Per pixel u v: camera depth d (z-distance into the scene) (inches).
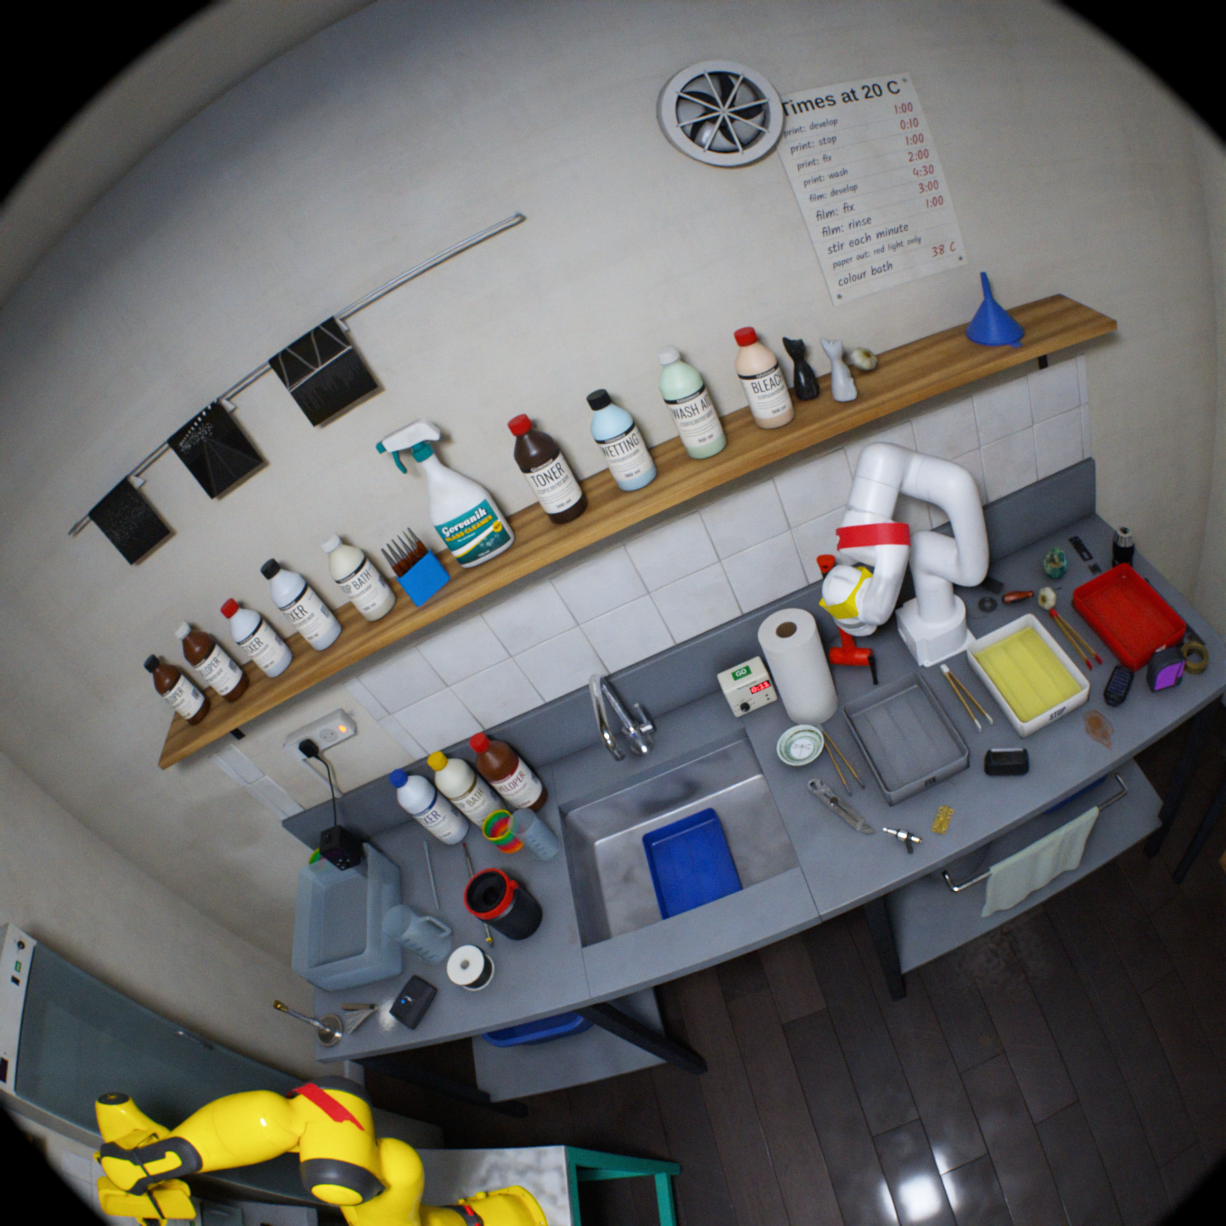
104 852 62.47
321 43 25.25
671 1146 66.59
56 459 37.13
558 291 40.00
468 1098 66.34
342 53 26.19
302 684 46.58
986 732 49.53
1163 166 35.35
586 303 40.86
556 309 40.76
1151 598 48.69
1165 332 46.90
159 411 38.01
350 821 65.90
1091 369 48.98
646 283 40.64
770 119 32.86
